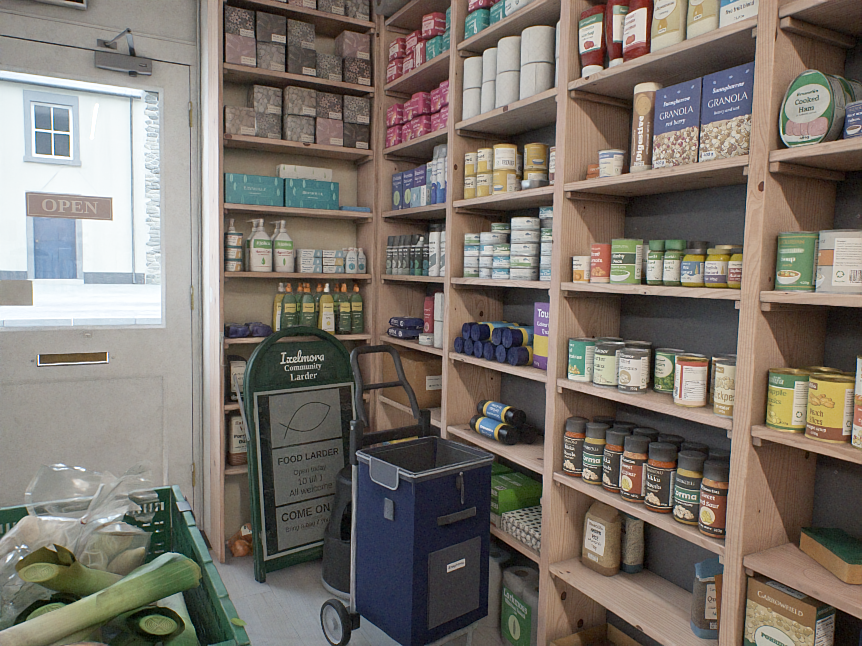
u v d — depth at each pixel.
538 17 1.888
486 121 2.079
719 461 1.389
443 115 2.311
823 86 1.142
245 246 2.627
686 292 1.385
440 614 1.855
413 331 2.639
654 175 1.454
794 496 1.346
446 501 1.845
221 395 2.532
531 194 1.846
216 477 2.610
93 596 0.803
